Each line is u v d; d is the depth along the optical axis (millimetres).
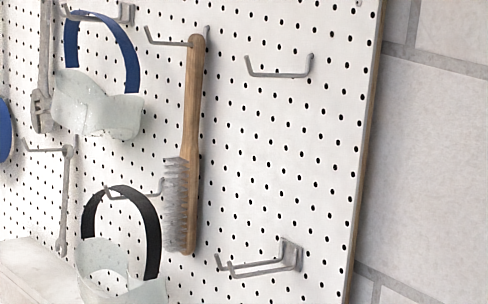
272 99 945
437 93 805
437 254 830
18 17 1396
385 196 871
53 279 1319
